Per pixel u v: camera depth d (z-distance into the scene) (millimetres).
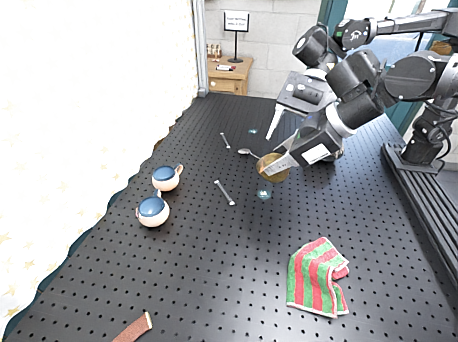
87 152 546
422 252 547
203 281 482
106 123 587
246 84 1979
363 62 341
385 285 485
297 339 408
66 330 410
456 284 480
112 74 583
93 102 524
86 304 443
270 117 1061
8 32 350
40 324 416
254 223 599
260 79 2003
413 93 305
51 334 405
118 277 484
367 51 345
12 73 354
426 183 692
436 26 495
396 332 421
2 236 384
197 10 1005
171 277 487
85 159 541
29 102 385
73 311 433
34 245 437
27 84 379
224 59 1839
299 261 483
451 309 453
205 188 694
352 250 547
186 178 728
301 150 414
